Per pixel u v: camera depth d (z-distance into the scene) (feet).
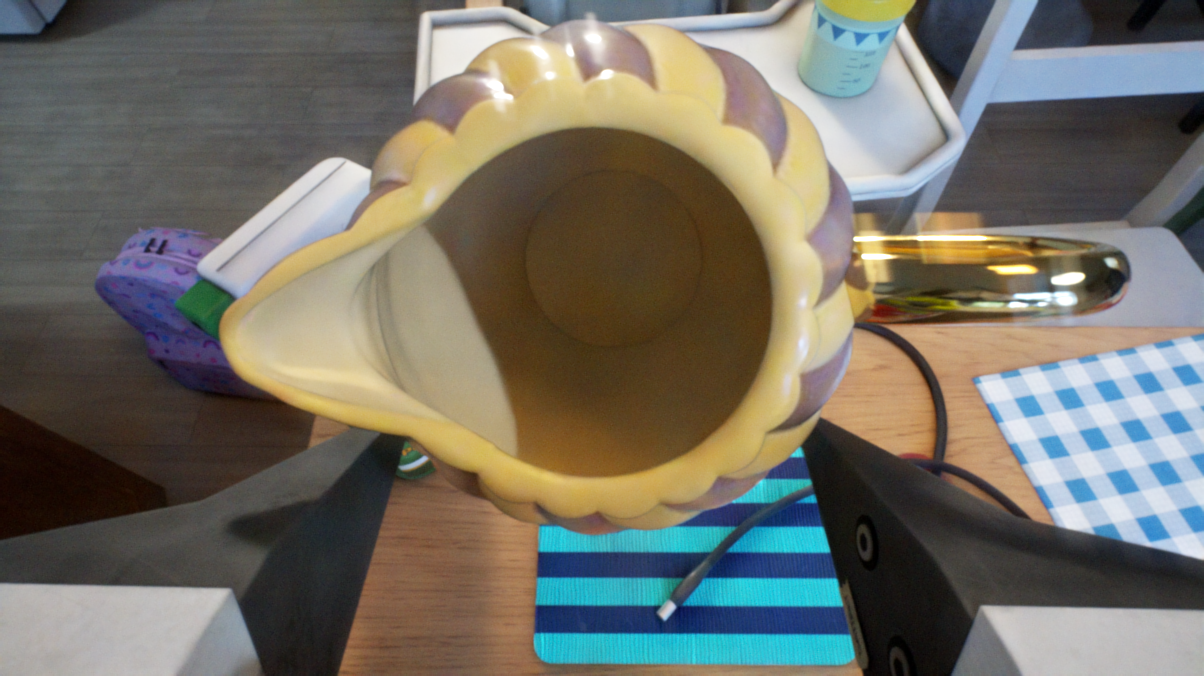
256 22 6.299
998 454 1.371
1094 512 1.300
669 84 0.283
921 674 0.268
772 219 0.282
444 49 1.982
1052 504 1.310
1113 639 0.215
